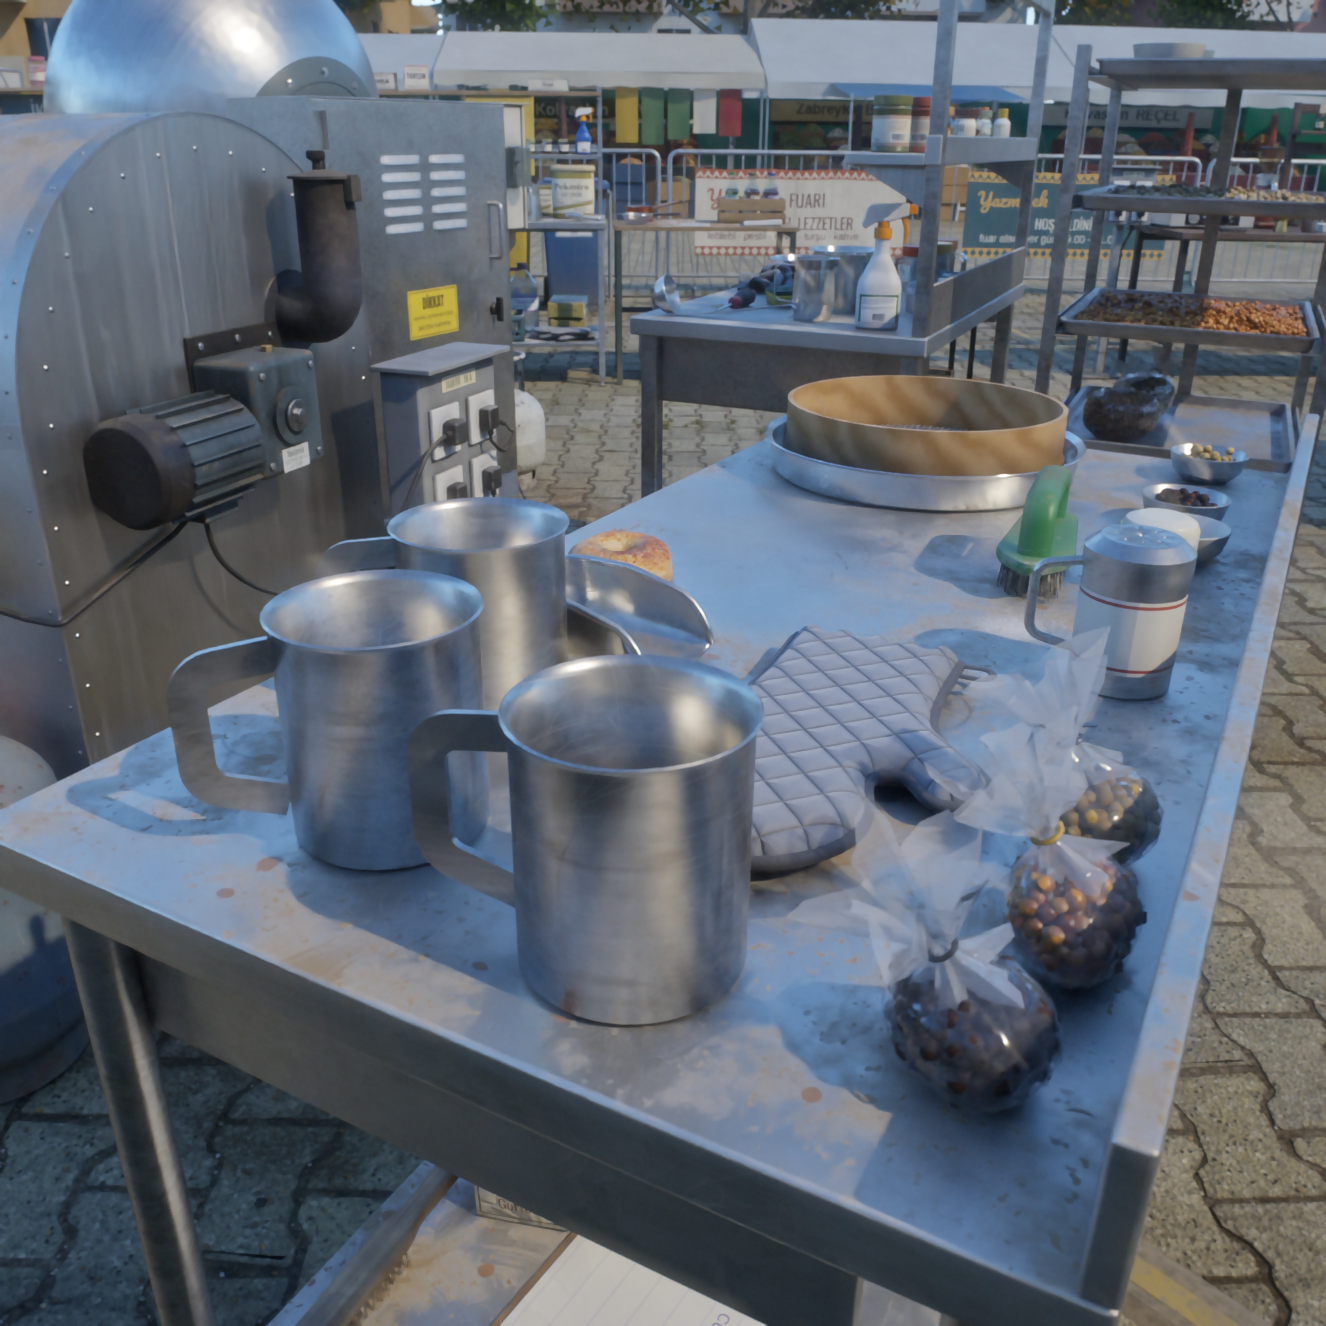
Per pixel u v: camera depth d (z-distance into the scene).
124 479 1.551
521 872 0.499
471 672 0.597
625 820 0.458
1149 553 0.759
